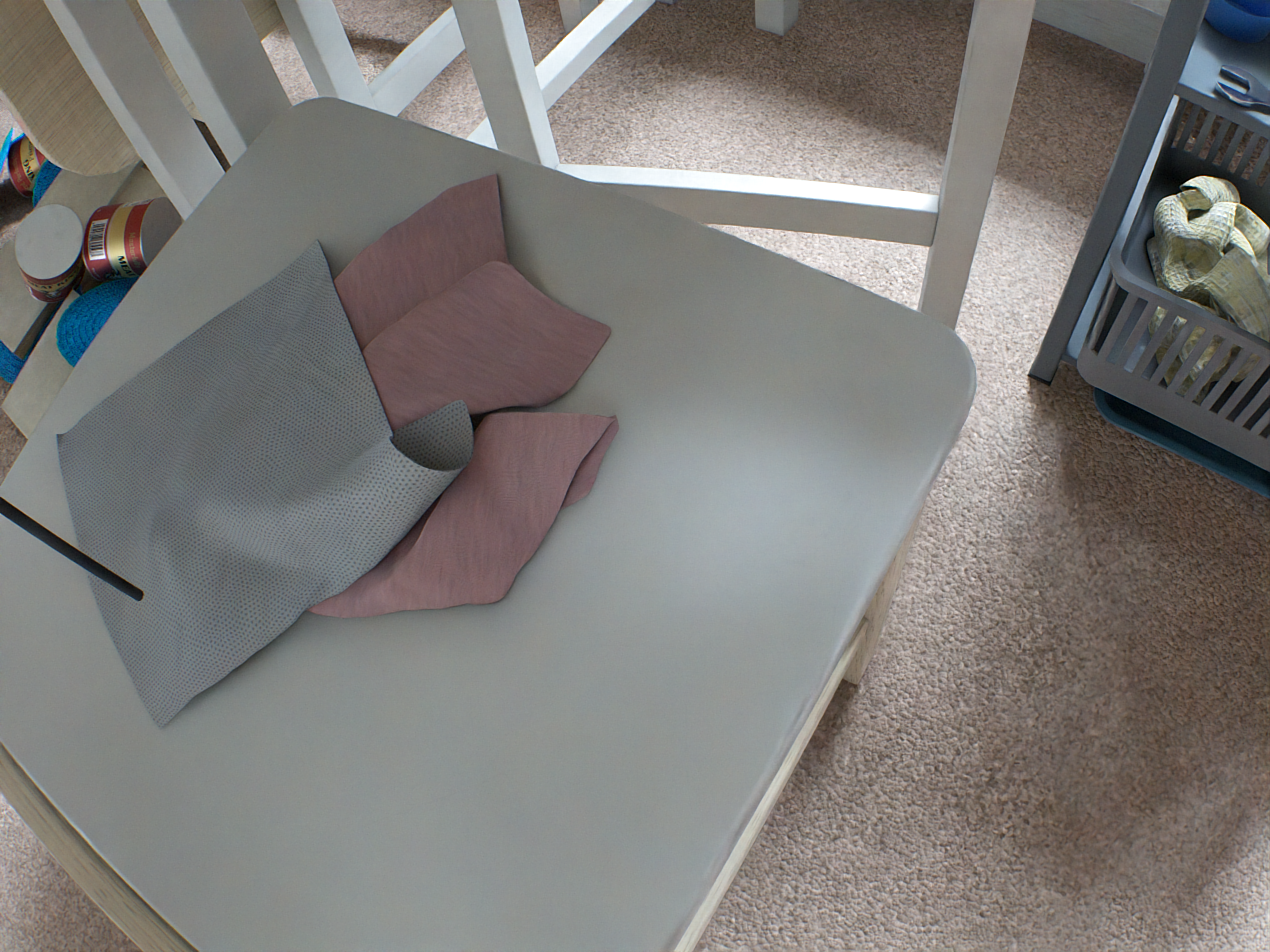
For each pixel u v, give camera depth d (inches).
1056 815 29.17
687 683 13.24
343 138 17.61
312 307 15.22
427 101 42.07
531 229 16.45
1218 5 21.64
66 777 12.20
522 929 11.77
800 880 28.40
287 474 13.22
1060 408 35.17
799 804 29.40
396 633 13.46
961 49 43.33
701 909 21.15
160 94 20.70
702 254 16.18
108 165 22.90
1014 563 32.70
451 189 16.80
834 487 14.45
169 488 13.92
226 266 16.32
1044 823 29.07
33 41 17.82
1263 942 27.05
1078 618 31.89
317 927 11.59
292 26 26.41
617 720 13.01
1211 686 30.84
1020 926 27.70
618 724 12.99
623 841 12.32
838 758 30.01
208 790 12.33
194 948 11.97
